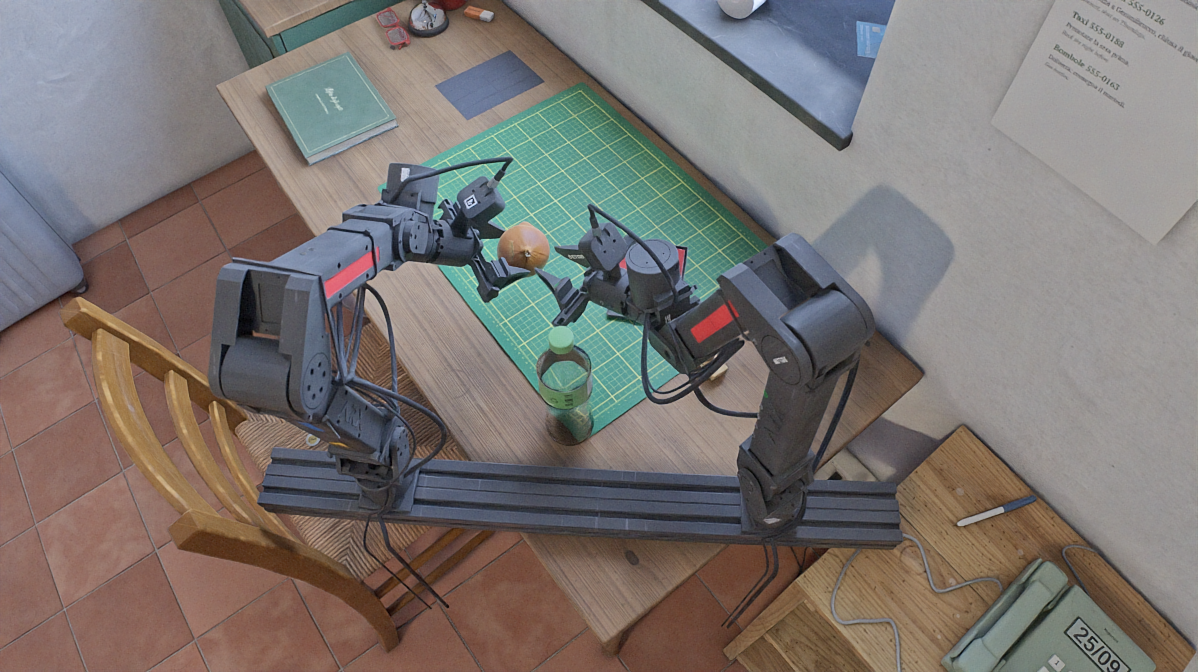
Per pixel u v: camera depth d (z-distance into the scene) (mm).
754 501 837
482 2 1566
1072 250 772
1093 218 730
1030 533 971
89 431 1819
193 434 1071
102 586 1604
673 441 1018
